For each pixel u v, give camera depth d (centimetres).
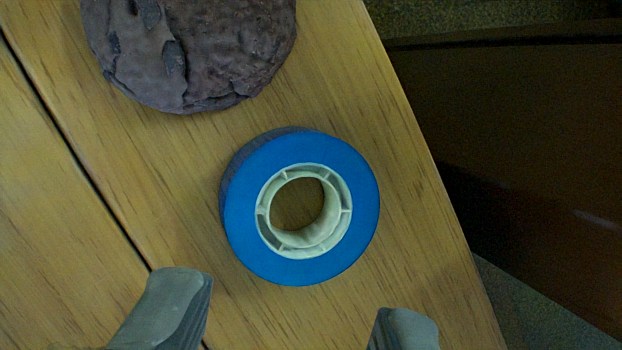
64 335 18.2
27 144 16.4
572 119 26.9
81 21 16.1
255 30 15.8
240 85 16.6
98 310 18.3
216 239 19.1
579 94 29.3
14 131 16.2
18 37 15.6
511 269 28.6
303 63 18.5
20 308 17.5
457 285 22.7
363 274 21.1
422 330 10.1
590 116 26.1
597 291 20.8
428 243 21.7
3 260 16.9
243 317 20.1
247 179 16.9
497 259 29.8
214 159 18.4
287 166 17.2
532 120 29.3
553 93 31.4
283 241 17.8
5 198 16.5
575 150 23.8
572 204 20.1
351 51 18.9
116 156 17.4
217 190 18.7
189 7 14.9
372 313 21.7
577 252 20.9
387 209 20.8
